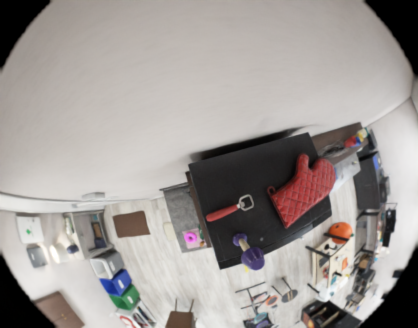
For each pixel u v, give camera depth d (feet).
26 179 0.481
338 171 3.932
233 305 5.049
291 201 1.133
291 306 4.607
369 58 0.239
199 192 1.251
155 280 5.517
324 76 0.528
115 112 0.487
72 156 0.630
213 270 5.760
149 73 0.375
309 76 0.536
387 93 0.638
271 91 0.653
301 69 0.481
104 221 6.278
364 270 3.605
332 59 0.376
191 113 0.699
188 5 0.180
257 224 1.176
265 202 1.223
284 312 4.483
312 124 1.504
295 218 1.097
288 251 5.883
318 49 0.333
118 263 5.243
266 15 0.220
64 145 0.495
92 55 0.211
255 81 0.553
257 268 0.610
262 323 2.872
